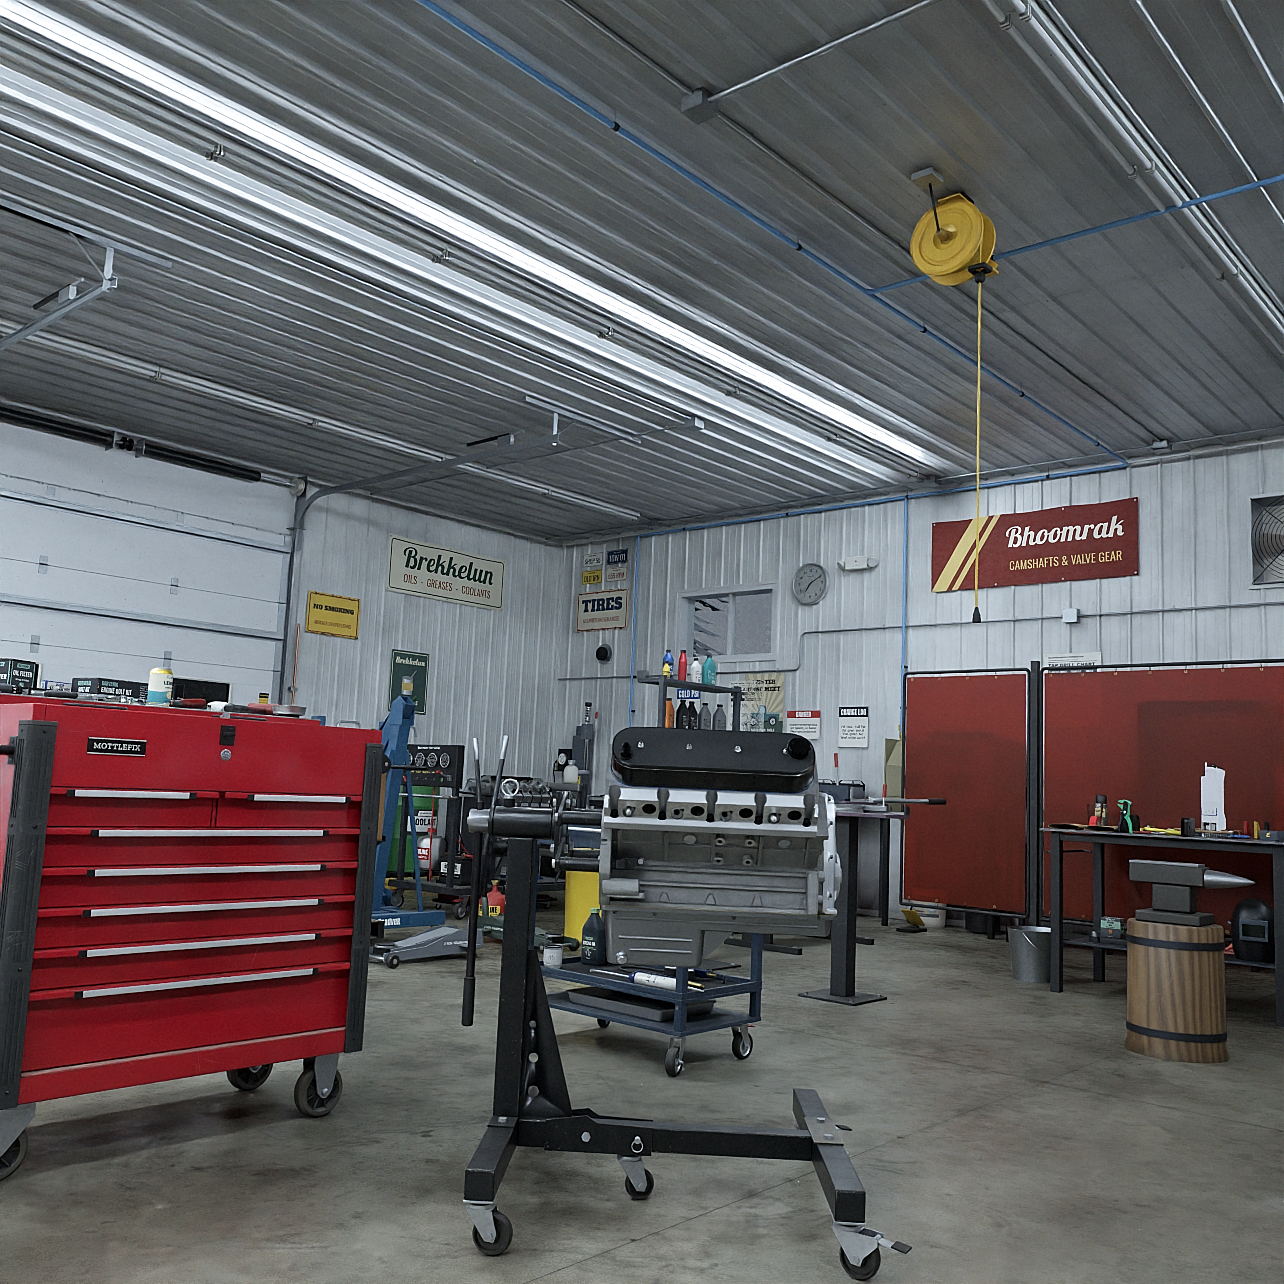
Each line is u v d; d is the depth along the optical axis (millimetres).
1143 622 8756
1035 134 4695
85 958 2925
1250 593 8288
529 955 2937
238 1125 3313
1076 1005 5930
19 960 2772
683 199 5333
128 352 7598
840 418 8334
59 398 8678
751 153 4929
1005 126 4649
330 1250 2475
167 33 4297
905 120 4639
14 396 8687
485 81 4471
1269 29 4001
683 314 6634
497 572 12252
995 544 9589
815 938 8204
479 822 2954
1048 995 6202
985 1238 2709
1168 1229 2821
